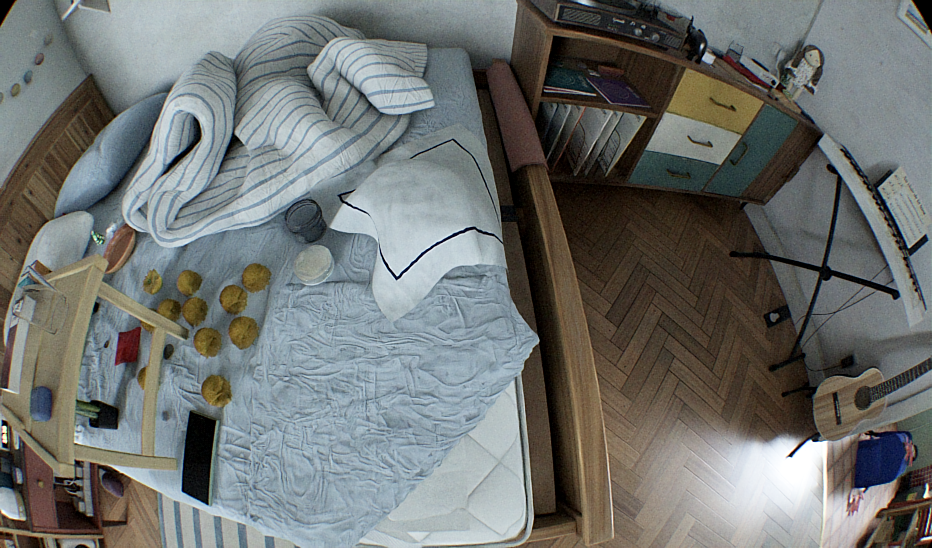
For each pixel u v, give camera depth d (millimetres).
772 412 845
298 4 721
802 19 463
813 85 591
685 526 688
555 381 598
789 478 691
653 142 928
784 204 1062
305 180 490
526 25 761
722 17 680
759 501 677
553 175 1126
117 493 562
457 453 373
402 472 352
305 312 450
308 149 482
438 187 448
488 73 972
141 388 348
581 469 421
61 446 108
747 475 740
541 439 538
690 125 835
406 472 352
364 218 487
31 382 123
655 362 968
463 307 460
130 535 500
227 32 720
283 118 466
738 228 1292
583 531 378
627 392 923
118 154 569
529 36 754
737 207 1370
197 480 306
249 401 384
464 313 457
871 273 539
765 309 1069
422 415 390
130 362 377
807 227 924
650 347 994
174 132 370
